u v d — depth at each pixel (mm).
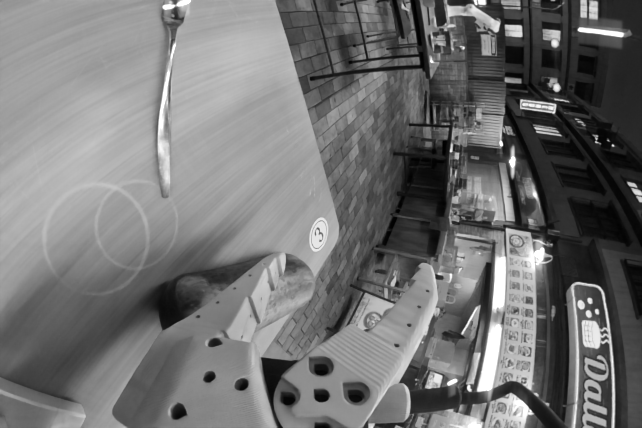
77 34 67
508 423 1954
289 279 187
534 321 2914
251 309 91
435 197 3291
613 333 1900
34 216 70
